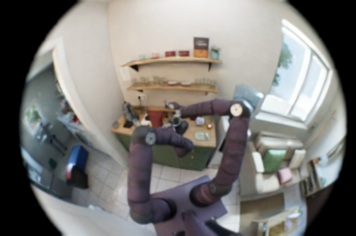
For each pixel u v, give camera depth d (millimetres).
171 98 1174
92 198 945
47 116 989
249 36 500
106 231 322
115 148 1189
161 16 501
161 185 1362
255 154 1034
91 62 568
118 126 1081
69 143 1771
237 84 890
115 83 1029
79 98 557
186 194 497
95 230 236
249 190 878
